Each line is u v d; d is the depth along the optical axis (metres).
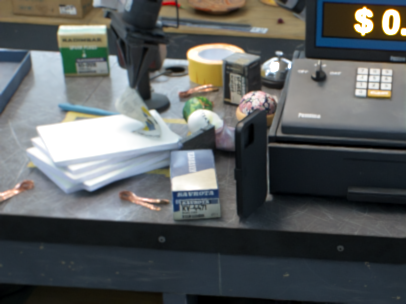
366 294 1.560
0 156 1.691
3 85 1.958
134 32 1.585
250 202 1.528
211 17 4.736
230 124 1.843
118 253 1.550
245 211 1.519
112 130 1.676
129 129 1.682
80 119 1.838
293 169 1.556
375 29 1.712
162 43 1.615
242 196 1.496
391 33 1.713
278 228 1.505
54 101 1.908
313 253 1.518
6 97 1.879
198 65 1.992
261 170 1.539
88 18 4.651
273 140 1.548
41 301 1.887
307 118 1.548
